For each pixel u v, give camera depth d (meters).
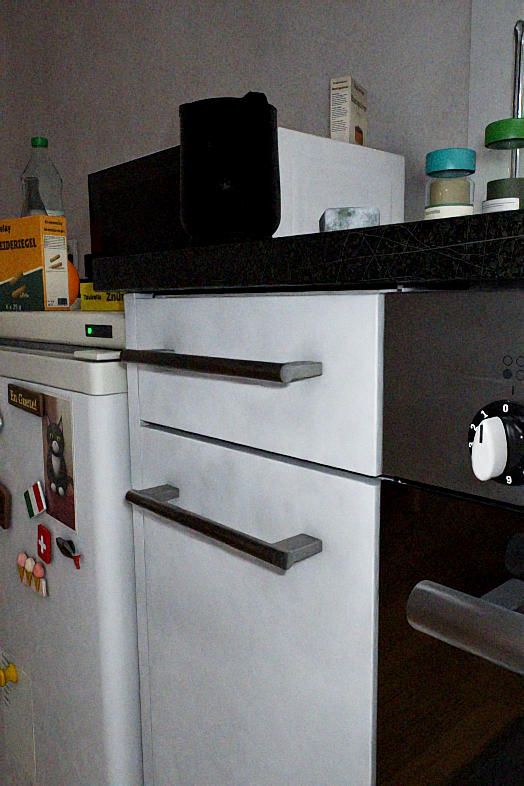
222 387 0.492
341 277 0.367
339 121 0.957
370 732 0.414
